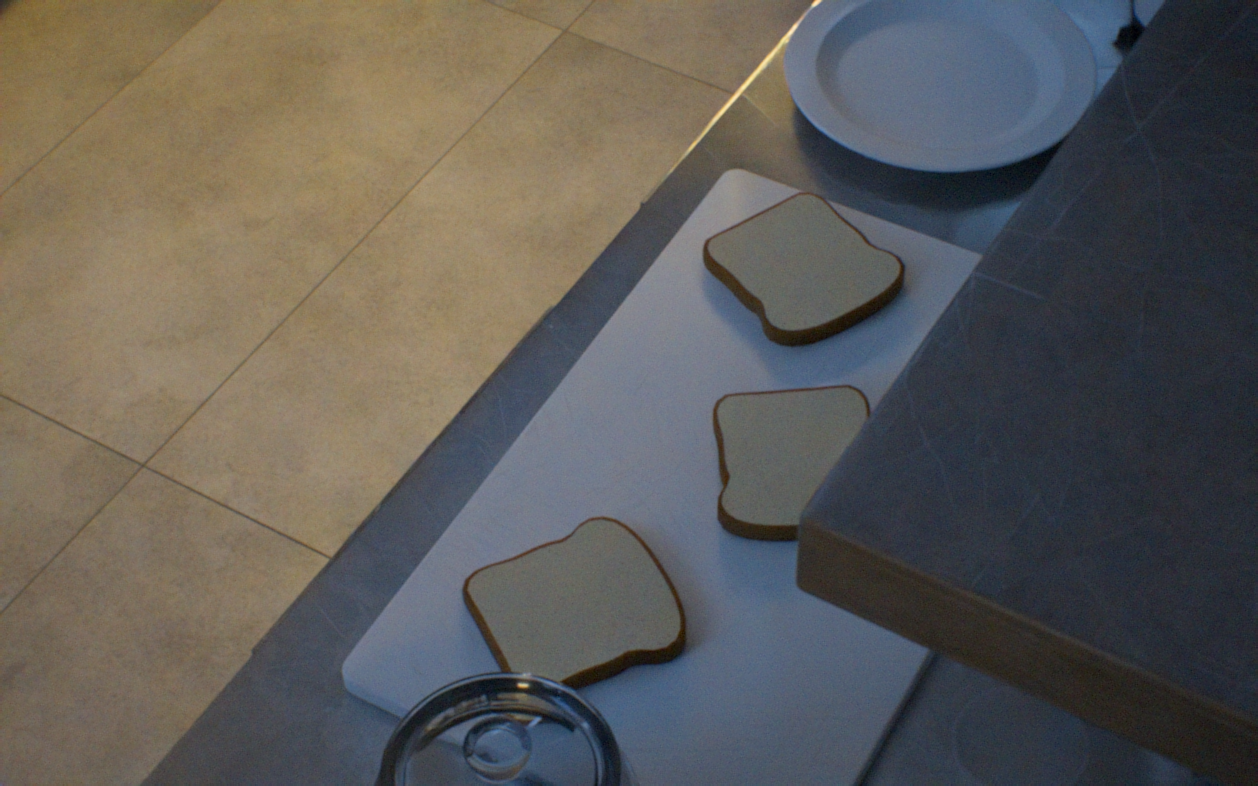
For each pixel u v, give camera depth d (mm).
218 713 1341
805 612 1362
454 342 2735
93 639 2454
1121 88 739
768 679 1330
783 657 1341
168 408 2674
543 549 1382
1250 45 752
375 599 1394
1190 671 587
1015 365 659
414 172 2937
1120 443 638
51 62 3100
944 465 634
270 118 3014
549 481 1434
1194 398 649
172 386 2697
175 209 2901
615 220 2869
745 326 1520
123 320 2771
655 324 1523
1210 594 603
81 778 2337
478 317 2762
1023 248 691
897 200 1620
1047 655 606
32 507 2578
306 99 3038
